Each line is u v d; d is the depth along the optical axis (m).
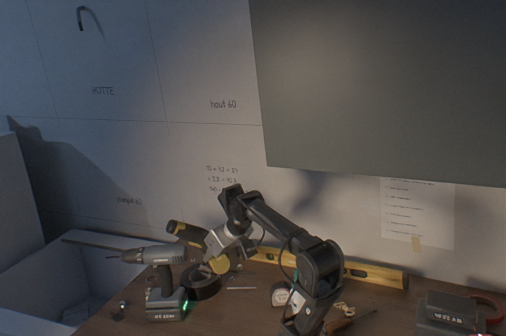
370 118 1.007
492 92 0.886
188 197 1.811
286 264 1.569
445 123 0.941
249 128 1.582
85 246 2.119
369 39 0.957
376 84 0.979
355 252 1.538
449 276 1.415
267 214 1.058
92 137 1.956
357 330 1.260
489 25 0.856
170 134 1.755
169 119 1.735
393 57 0.947
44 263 1.982
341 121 1.040
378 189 1.432
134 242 1.922
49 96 1.996
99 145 1.952
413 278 1.446
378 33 0.946
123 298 1.509
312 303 0.917
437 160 0.970
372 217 1.470
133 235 2.026
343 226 1.529
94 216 2.106
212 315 1.377
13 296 1.868
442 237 1.385
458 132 0.935
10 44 2.002
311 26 1.005
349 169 1.068
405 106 0.966
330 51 1.003
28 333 1.472
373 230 1.483
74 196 2.127
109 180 1.990
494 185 0.936
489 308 1.302
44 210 2.257
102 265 2.104
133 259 1.344
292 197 1.587
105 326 1.394
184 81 1.648
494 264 1.343
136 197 1.946
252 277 1.530
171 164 1.800
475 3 0.855
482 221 1.320
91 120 1.927
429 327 1.188
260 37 1.069
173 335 1.319
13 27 1.961
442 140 0.953
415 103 0.955
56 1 1.808
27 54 1.975
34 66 1.979
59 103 1.982
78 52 1.841
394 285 1.411
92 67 1.832
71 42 1.841
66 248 2.077
